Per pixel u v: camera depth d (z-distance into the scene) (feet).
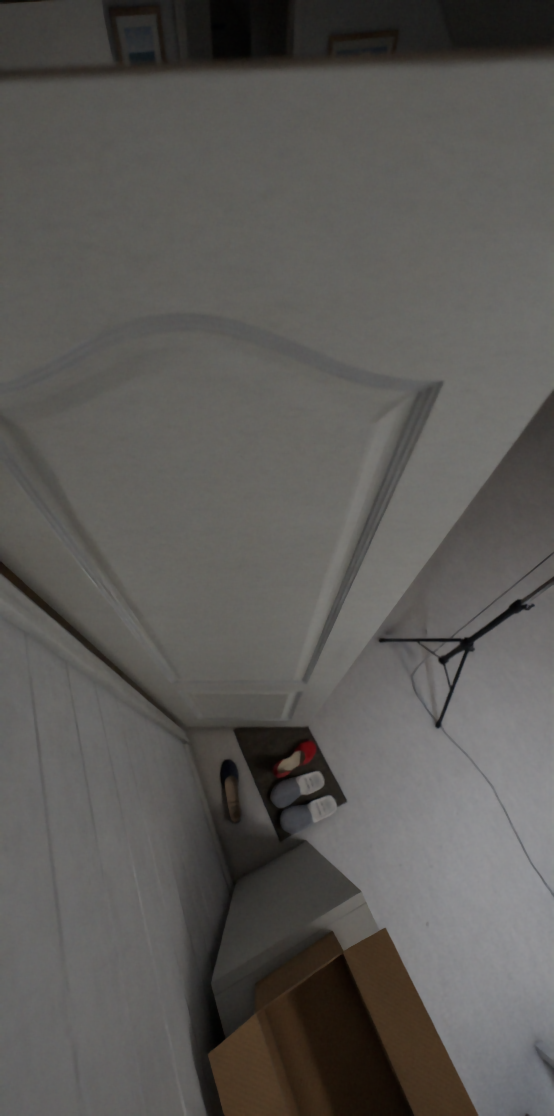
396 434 1.150
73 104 0.589
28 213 0.700
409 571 1.805
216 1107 1.944
